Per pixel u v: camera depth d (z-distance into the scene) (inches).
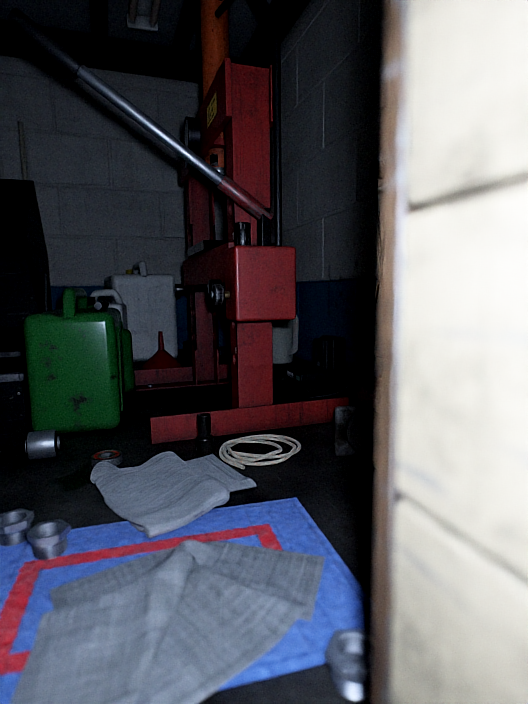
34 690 11.73
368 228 51.24
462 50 5.23
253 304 28.92
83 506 22.23
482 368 5.23
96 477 24.50
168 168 83.91
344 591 15.47
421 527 6.48
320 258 63.24
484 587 5.40
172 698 11.45
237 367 32.73
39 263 64.59
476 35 5.03
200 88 84.00
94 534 19.35
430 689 6.50
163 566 15.32
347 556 17.75
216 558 17.37
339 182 56.90
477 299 5.24
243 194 28.67
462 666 5.84
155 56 77.85
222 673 12.16
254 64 76.47
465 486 5.60
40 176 77.13
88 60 74.53
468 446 5.51
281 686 11.97
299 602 14.88
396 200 6.64
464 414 5.54
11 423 51.27
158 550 18.08
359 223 52.99
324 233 61.88
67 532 18.09
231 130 30.55
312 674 12.33
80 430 33.56
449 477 5.86
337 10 54.84
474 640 5.61
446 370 5.80
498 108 4.81
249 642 13.22
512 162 4.68
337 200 57.67
